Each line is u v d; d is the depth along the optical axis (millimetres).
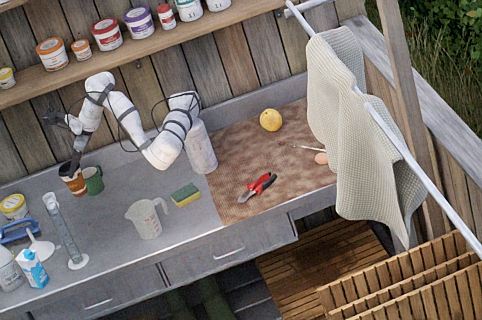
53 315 3073
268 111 3571
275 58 3695
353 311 2702
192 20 3355
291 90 3740
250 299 3765
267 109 3585
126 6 3378
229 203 3246
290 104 3743
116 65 3214
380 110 2063
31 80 3214
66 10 3296
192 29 3298
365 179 2231
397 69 2784
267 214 3185
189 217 3221
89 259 3114
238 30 3587
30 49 3303
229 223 3146
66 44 3347
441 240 2872
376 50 3472
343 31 2514
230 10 3370
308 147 3430
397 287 2727
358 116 2115
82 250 3165
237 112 3690
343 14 3725
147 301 3866
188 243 3114
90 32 3364
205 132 3388
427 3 5191
